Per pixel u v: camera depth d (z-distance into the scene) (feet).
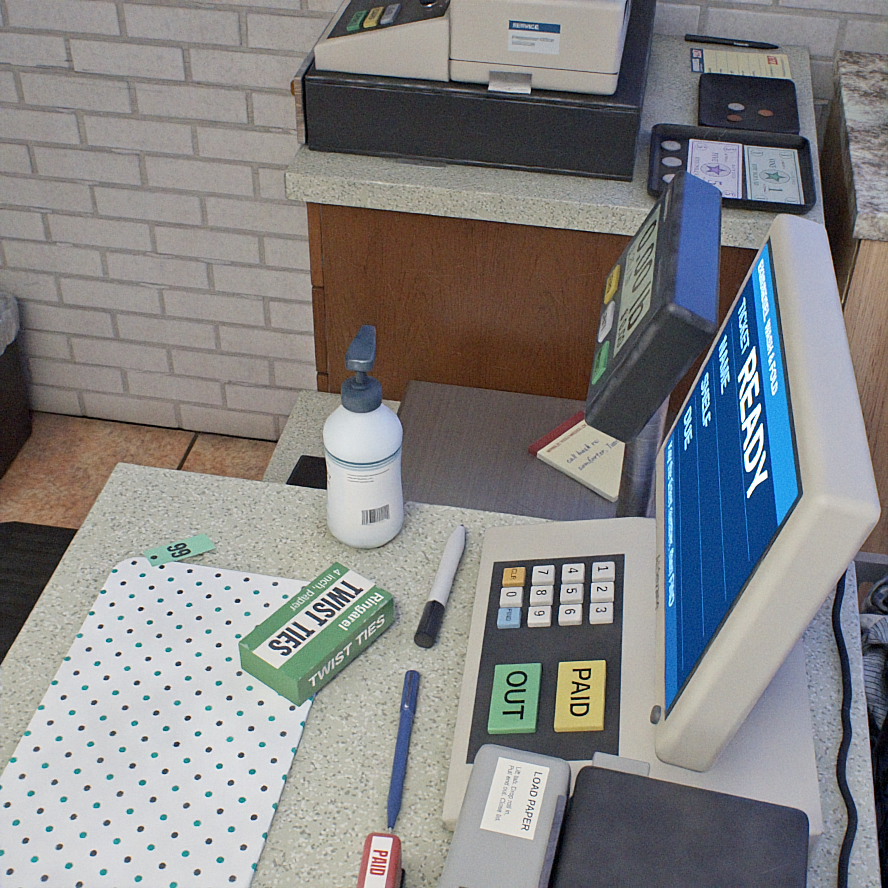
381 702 3.201
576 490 5.065
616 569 3.364
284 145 7.213
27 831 2.883
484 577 3.444
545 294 5.462
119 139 7.385
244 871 2.818
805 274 2.707
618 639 3.176
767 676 2.448
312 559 3.578
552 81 5.099
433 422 5.373
